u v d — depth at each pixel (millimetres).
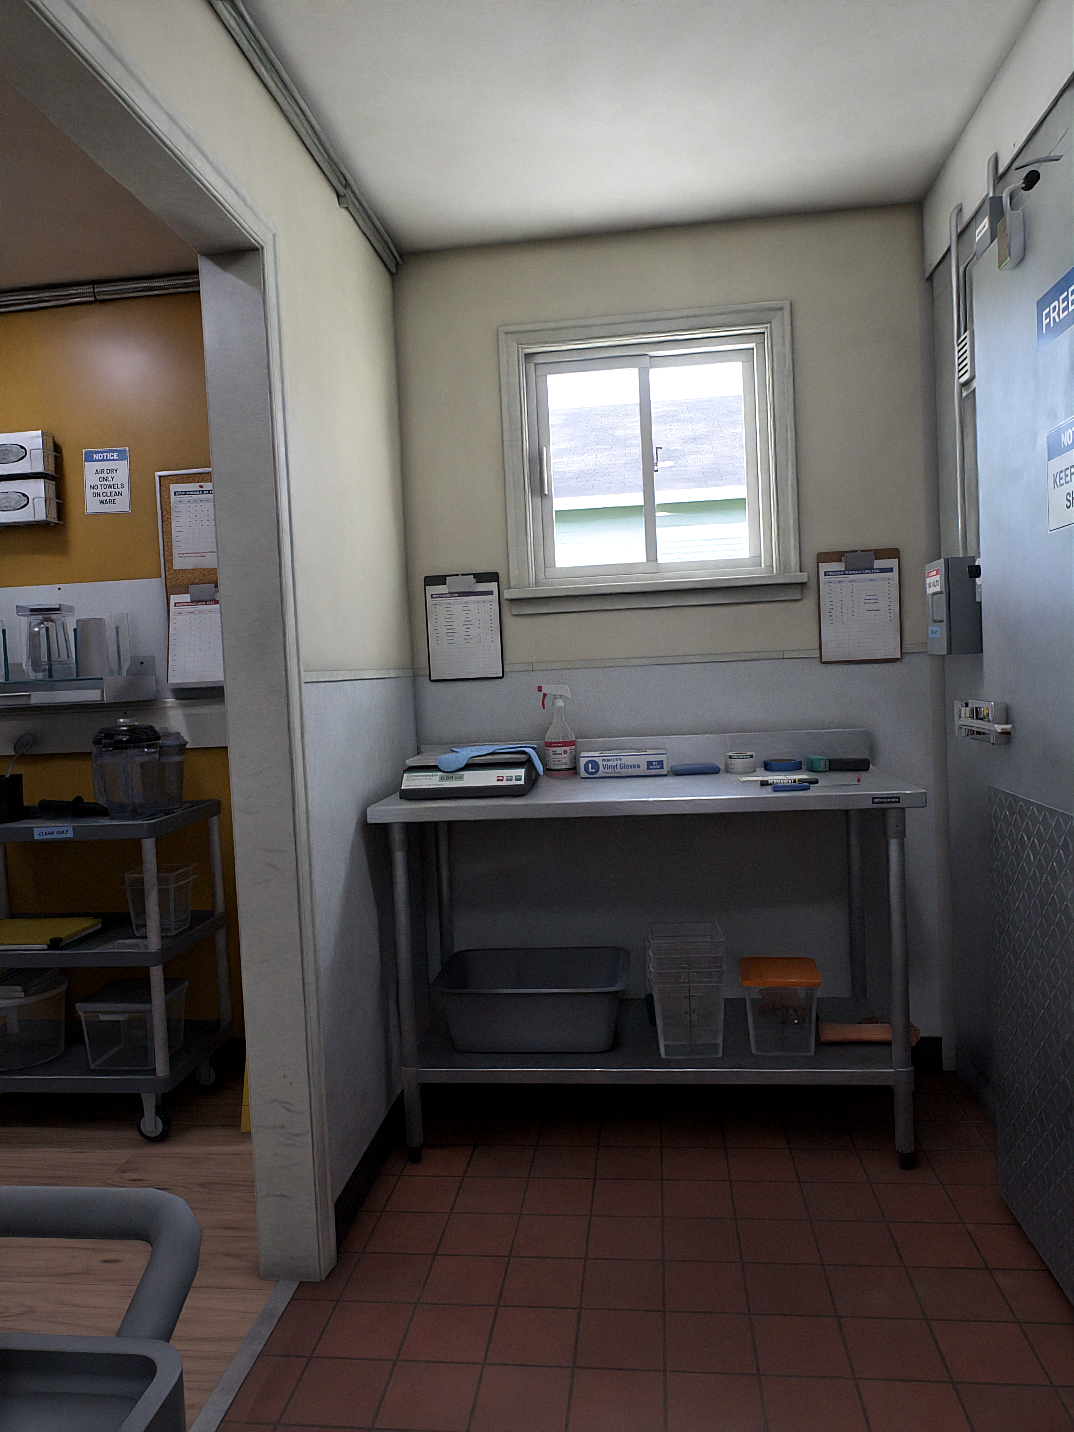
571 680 2929
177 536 3038
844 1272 1944
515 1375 1704
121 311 3043
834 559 2809
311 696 2094
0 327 3093
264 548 1937
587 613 2914
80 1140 2670
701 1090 2796
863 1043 2470
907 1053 2295
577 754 2895
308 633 2092
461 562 2952
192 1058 2714
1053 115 1902
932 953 2840
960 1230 2065
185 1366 1766
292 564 1980
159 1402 468
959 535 2462
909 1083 2293
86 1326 1889
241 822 1969
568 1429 1578
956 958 2771
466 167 2444
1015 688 1944
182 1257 556
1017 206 2100
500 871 2981
